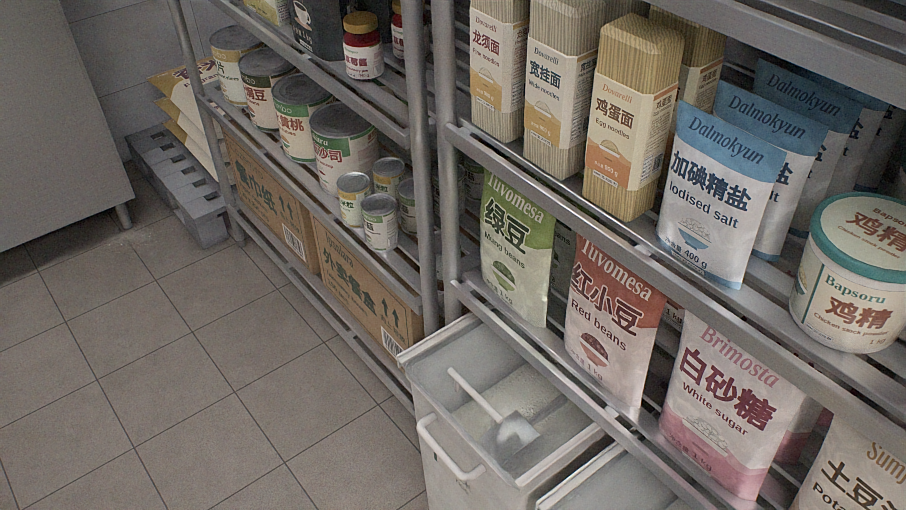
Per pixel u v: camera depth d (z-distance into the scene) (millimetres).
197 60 2900
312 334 2359
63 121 2361
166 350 2327
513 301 1312
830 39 629
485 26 1026
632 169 921
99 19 2730
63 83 2301
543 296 1259
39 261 2646
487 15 1014
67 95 2327
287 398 2179
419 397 1422
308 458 2030
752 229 830
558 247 1302
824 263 773
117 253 2667
